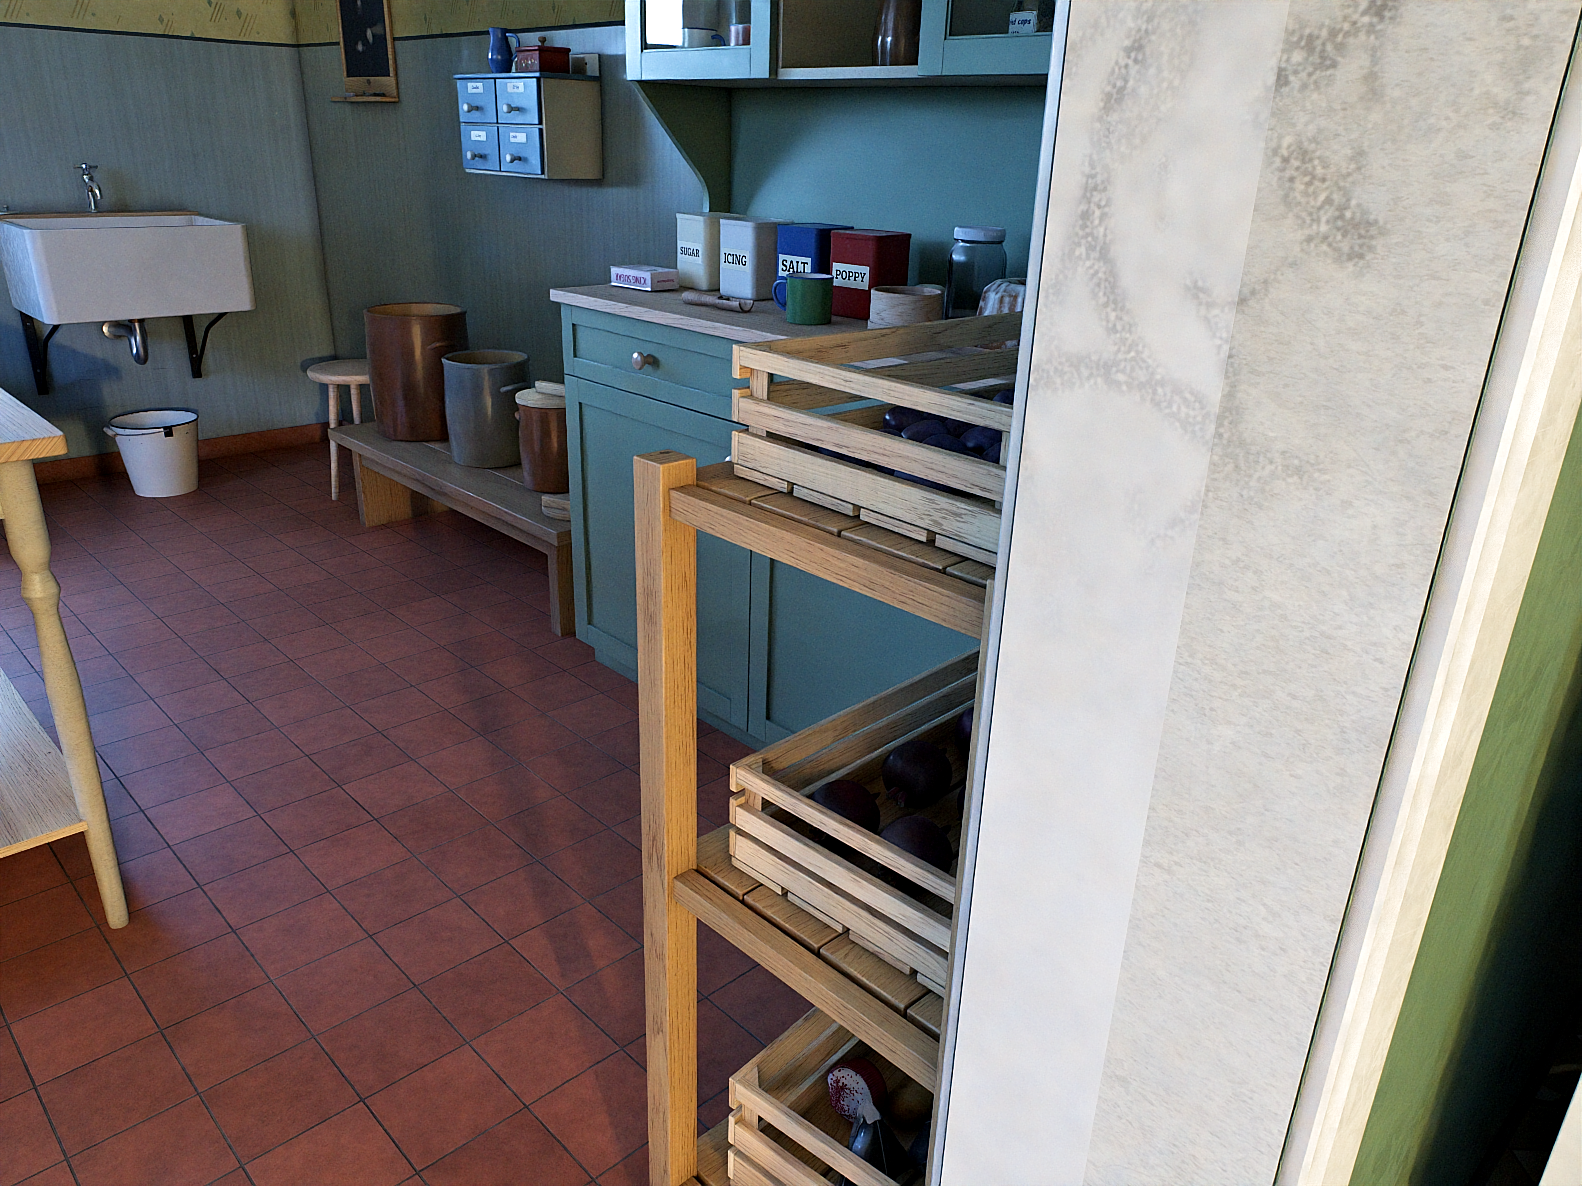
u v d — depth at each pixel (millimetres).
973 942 697
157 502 3695
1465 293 423
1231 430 500
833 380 842
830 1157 1093
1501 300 415
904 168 2188
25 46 3463
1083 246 530
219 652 2675
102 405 3890
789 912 1024
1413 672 473
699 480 946
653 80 2278
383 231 3856
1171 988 597
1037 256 554
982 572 764
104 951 1709
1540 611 621
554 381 3316
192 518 3559
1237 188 473
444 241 3578
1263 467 494
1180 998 595
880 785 1209
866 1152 1188
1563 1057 1600
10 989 1630
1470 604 457
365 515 3514
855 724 1161
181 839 1980
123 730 2323
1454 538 449
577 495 2488
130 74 3669
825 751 1145
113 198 3736
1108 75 502
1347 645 486
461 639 2785
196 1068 1505
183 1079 1487
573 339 2358
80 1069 1497
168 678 2544
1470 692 486
